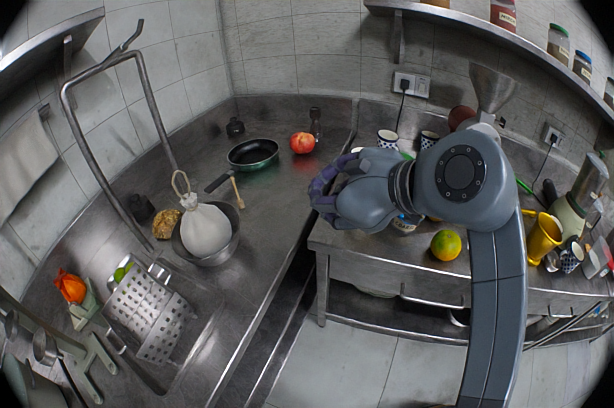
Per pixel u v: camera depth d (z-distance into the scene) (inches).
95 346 10.95
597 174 6.79
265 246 20.66
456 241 16.12
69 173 15.62
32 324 4.79
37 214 11.34
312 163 30.46
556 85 13.10
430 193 6.32
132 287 13.74
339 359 38.16
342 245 20.13
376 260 18.97
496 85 11.65
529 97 18.50
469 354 5.49
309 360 38.54
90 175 18.93
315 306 47.98
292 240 20.98
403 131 34.23
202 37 28.92
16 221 7.99
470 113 19.24
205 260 17.05
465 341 26.95
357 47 28.25
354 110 36.52
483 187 4.59
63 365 8.09
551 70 10.40
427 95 27.61
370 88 32.50
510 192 4.37
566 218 12.75
